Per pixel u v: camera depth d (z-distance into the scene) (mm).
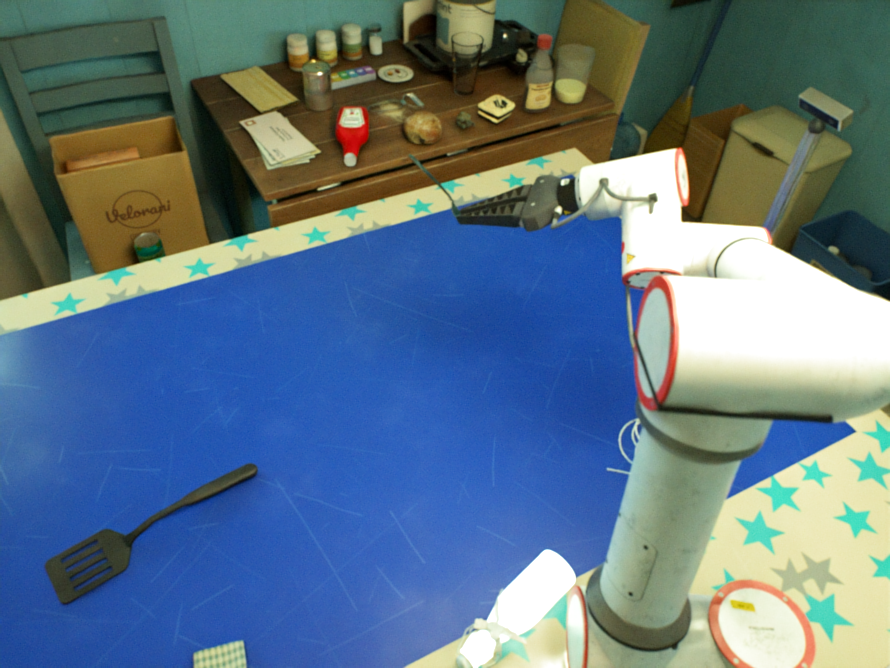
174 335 1383
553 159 1872
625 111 3024
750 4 2714
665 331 580
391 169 1860
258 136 1812
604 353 1395
